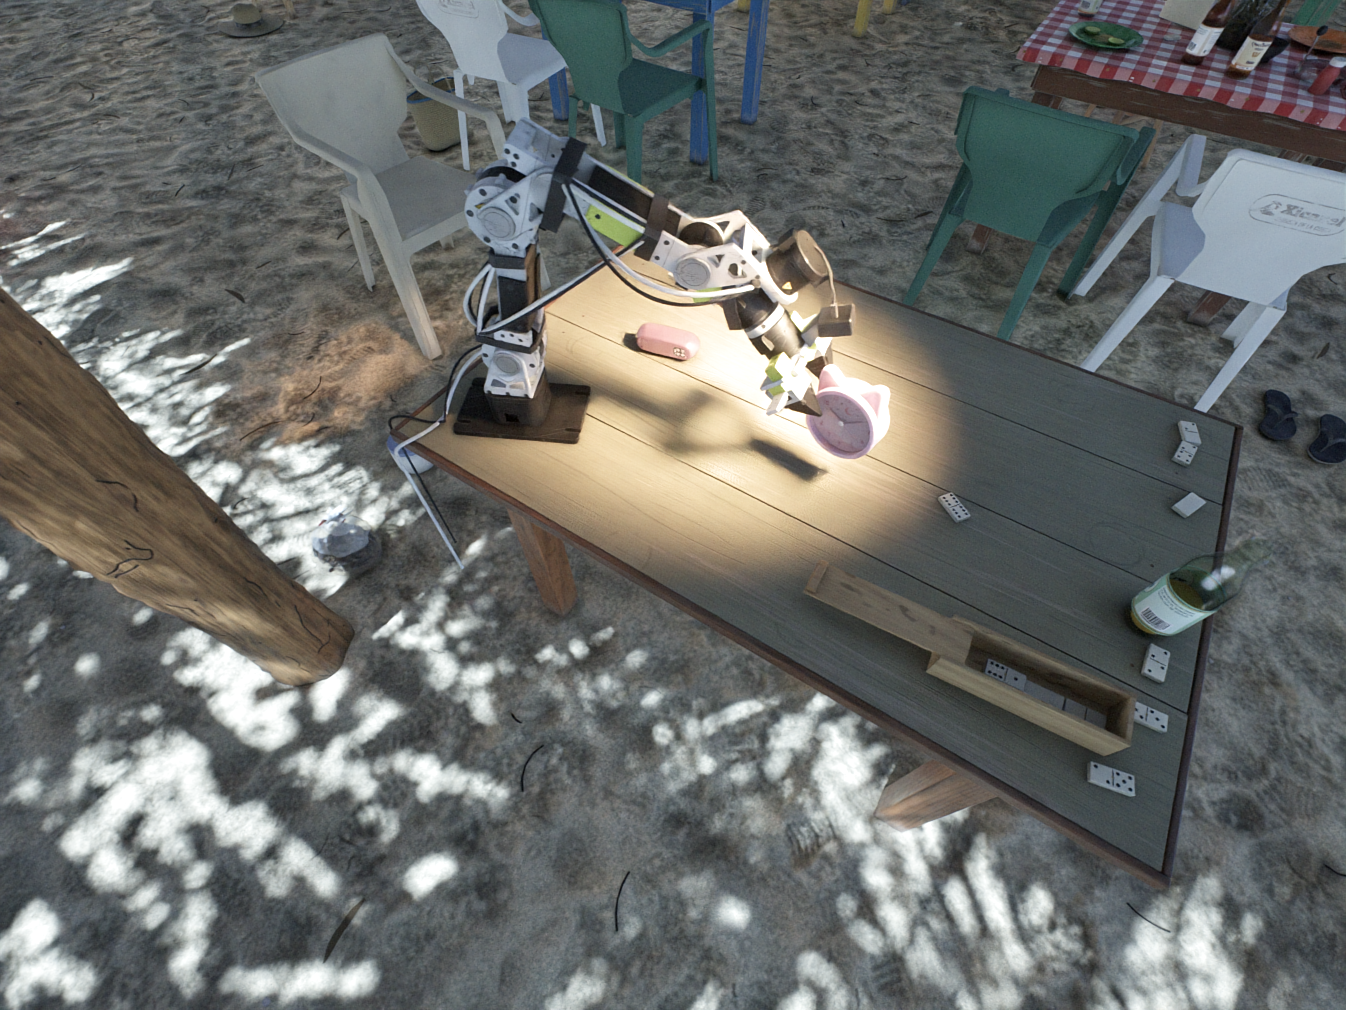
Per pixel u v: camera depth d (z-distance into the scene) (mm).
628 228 703
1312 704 1502
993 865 1307
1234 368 1888
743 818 1362
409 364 2207
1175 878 1294
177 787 1398
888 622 775
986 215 1955
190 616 1193
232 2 4375
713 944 1228
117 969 1204
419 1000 1176
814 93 3513
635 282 1259
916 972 1201
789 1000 1179
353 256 2583
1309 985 1187
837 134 3216
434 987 1188
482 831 1343
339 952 1219
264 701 1488
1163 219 1990
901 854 1320
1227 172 1535
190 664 1562
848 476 970
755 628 822
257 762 1426
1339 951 1219
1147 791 705
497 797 1383
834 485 959
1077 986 1186
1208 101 1878
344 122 2050
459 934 1237
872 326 1180
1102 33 2045
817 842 1334
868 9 3866
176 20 4169
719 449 1002
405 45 3911
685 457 992
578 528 914
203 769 1419
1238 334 2253
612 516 926
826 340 860
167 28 4082
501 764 1423
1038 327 2328
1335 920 1250
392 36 3997
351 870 1300
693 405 1059
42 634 1612
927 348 1143
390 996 1179
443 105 2975
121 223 2739
